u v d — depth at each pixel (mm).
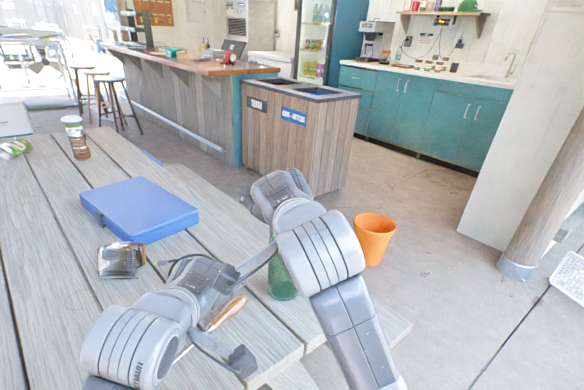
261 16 5422
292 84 2829
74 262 838
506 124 2064
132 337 281
